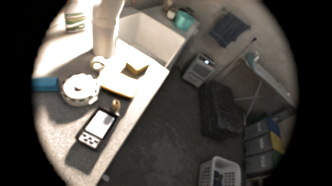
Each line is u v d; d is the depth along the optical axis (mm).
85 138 283
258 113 2213
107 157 302
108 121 333
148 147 1216
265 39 1395
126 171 1013
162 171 1133
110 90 385
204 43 1773
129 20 913
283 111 1942
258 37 1421
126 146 1136
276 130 1542
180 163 1249
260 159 1384
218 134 1472
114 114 352
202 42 1774
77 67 412
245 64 1730
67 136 287
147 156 1161
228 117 1462
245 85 1954
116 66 490
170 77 1979
